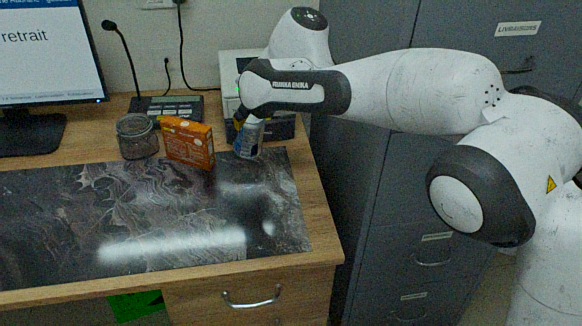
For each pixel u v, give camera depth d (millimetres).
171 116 1195
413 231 1256
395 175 1087
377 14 939
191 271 1000
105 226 1078
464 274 1472
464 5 817
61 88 1224
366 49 1026
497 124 495
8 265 987
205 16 1381
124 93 1487
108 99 1275
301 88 648
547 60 939
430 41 854
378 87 578
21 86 1199
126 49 1261
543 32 890
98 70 1211
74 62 1182
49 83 1208
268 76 703
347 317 1515
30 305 943
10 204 1114
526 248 499
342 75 604
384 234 1239
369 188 1101
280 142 1340
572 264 461
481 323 1734
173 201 1146
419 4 802
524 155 461
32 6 1072
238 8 1384
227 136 1289
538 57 929
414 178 1107
